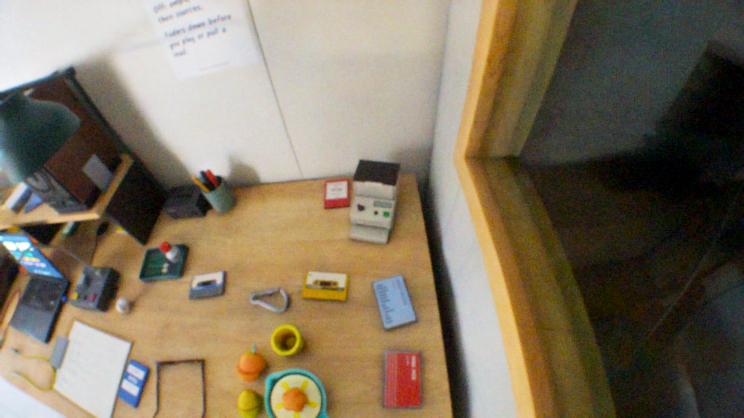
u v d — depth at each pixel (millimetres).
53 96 362
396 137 688
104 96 479
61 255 654
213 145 661
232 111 585
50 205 458
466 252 475
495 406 327
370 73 540
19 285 570
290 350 462
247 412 401
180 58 451
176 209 686
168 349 498
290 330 494
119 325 523
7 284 546
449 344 612
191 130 612
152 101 524
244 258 641
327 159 738
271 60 496
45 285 558
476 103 343
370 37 475
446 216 607
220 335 525
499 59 288
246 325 540
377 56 509
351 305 565
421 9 431
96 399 399
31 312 497
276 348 464
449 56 462
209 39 432
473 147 407
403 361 476
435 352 498
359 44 486
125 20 358
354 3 418
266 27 438
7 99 147
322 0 409
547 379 228
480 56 303
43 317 493
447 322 632
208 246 665
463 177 432
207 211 736
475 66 325
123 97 496
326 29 456
